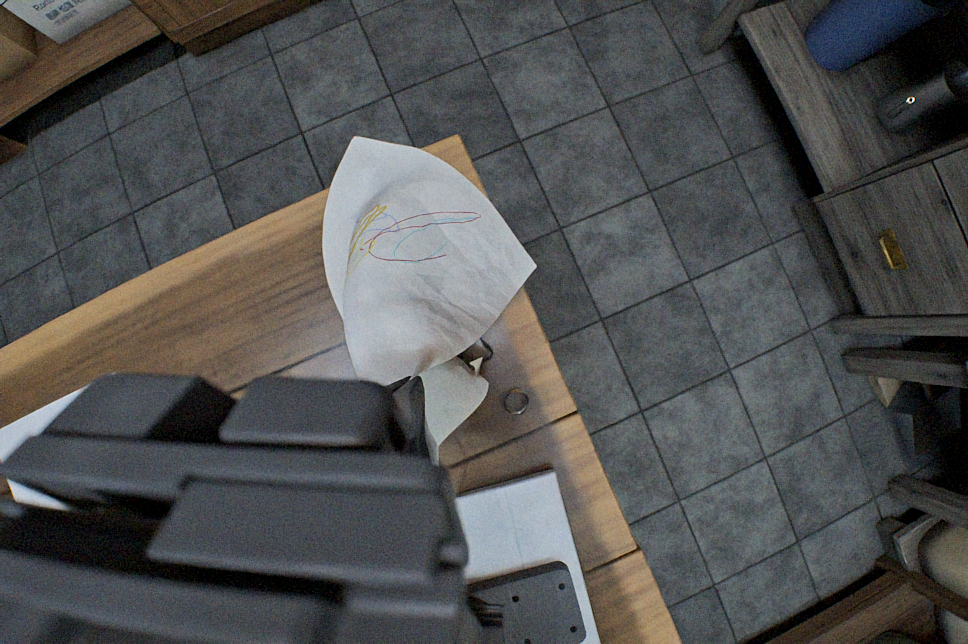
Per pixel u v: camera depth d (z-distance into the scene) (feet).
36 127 3.341
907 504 3.149
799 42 2.929
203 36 3.226
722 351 3.348
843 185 2.818
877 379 3.254
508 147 3.391
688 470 3.294
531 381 0.890
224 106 3.371
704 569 3.261
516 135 3.403
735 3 2.888
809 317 3.366
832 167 2.886
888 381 3.230
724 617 3.243
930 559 2.834
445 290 0.666
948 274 2.258
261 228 0.896
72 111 3.352
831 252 3.211
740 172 3.422
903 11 2.192
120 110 3.358
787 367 3.344
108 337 0.878
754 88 3.451
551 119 3.405
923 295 2.470
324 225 0.892
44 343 0.876
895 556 3.157
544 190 3.382
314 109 3.382
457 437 0.880
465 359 0.771
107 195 3.325
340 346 0.885
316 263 0.892
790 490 3.297
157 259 3.307
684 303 3.353
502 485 0.853
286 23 3.414
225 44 3.399
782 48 2.923
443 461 0.877
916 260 2.431
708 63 3.453
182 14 2.833
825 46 2.772
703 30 3.467
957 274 2.203
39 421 0.865
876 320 2.893
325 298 0.889
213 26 3.051
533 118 3.403
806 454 3.313
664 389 3.319
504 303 0.765
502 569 0.838
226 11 2.980
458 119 3.394
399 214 0.712
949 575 2.663
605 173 3.394
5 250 3.287
